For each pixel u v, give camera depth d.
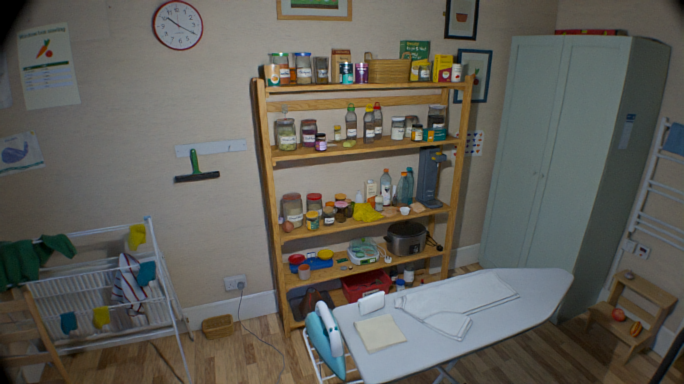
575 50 1.882
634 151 1.908
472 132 2.567
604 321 2.077
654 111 1.845
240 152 2.009
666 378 1.817
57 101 1.549
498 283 1.431
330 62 1.992
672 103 1.791
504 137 2.554
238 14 1.717
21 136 1.532
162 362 2.066
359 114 2.186
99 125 1.674
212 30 1.703
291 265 2.280
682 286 1.867
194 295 2.263
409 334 1.184
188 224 2.062
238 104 1.900
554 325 2.362
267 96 1.651
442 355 1.094
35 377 1.779
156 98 1.732
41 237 1.434
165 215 1.989
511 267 2.686
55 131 1.597
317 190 2.290
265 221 2.241
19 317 1.808
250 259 2.311
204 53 1.734
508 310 1.287
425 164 2.332
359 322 1.217
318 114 2.089
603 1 2.058
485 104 2.512
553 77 2.059
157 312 2.122
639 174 2.029
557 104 2.070
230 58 1.791
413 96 2.230
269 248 2.331
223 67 1.796
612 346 2.133
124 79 1.638
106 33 1.524
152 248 2.035
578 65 1.886
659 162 1.936
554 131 2.127
